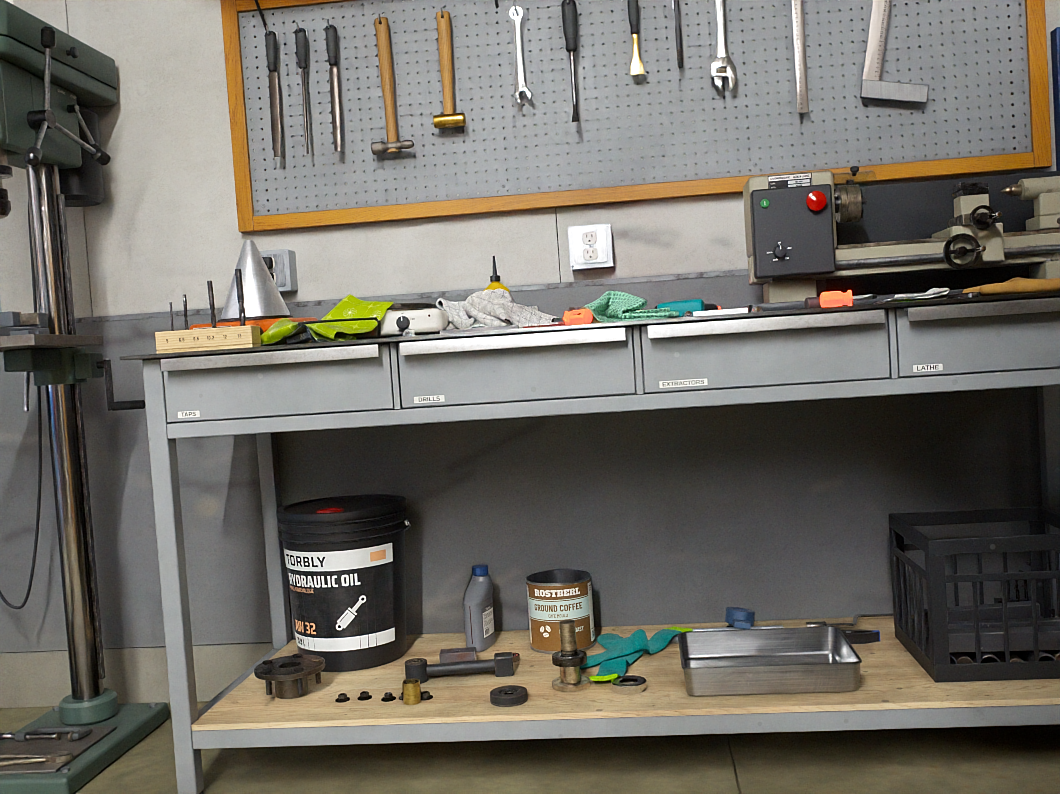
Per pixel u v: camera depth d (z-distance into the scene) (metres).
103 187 2.652
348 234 2.670
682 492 2.618
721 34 2.493
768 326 1.924
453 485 2.675
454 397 2.023
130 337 2.741
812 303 2.039
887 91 2.463
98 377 2.520
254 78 2.650
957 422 2.544
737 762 2.142
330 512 2.371
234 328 2.108
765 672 2.052
